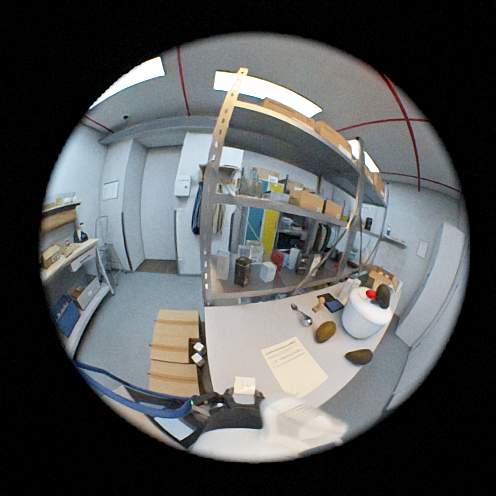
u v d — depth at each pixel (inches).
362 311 11.35
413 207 34.35
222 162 59.90
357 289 15.67
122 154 31.32
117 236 49.64
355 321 12.09
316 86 12.77
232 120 13.65
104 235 43.74
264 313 18.66
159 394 5.94
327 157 20.91
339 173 26.09
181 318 33.10
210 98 25.38
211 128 48.32
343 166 21.87
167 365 16.22
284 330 15.52
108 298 32.47
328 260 40.48
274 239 92.25
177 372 15.61
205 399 2.55
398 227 51.09
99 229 38.91
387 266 61.04
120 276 52.59
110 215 42.64
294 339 13.90
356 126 22.74
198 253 75.35
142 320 34.97
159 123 28.93
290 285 23.50
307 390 6.27
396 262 52.90
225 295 19.11
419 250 32.09
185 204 62.28
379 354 23.28
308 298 23.30
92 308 16.30
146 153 53.02
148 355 21.97
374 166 47.45
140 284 55.36
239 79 6.13
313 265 27.52
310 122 14.49
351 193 41.09
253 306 19.95
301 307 20.62
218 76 11.77
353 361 7.97
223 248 79.72
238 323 16.02
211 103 29.33
